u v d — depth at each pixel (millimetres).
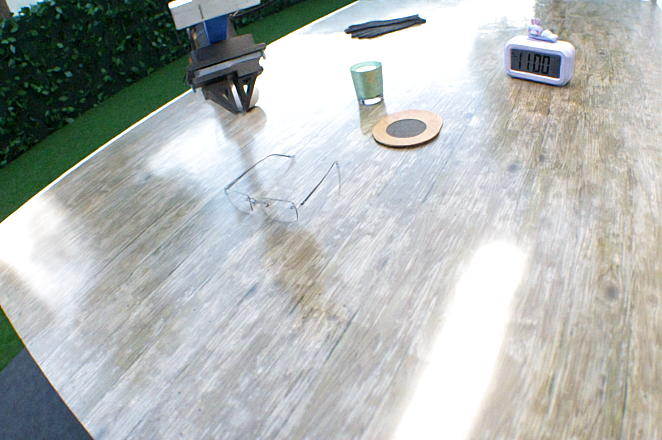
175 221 541
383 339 330
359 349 327
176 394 321
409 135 589
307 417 287
